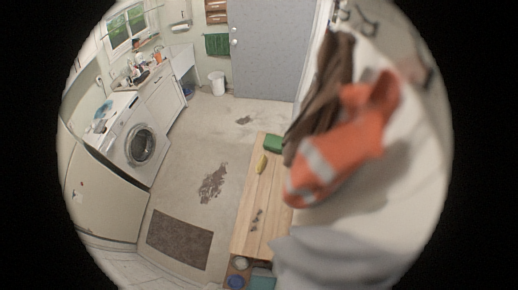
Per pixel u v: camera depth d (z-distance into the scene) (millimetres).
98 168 677
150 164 1432
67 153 328
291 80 1915
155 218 1279
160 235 1183
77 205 365
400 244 114
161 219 1284
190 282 936
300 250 302
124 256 718
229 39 1481
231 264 1019
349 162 238
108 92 1077
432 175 95
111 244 656
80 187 449
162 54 1709
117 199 880
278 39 1436
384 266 57
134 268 640
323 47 344
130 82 1145
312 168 341
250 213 985
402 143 192
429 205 83
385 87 175
